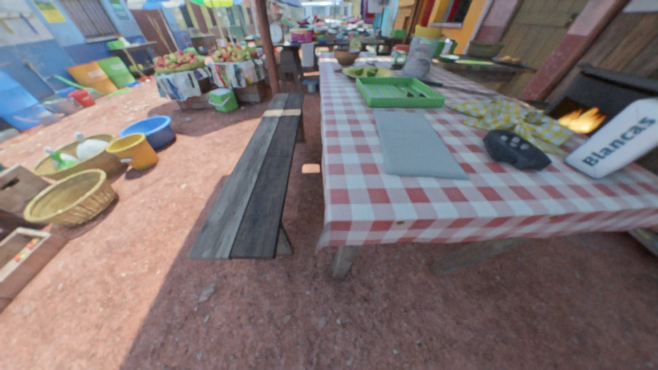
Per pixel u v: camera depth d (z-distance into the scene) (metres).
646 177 0.239
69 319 0.645
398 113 0.410
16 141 1.909
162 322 0.661
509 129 0.339
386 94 0.512
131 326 0.645
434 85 0.586
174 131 1.902
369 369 0.566
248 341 0.628
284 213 1.063
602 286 0.685
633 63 0.918
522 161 0.250
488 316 0.656
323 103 0.476
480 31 2.323
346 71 0.682
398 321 0.664
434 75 0.712
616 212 0.205
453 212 0.204
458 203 0.214
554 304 0.661
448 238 0.249
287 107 1.216
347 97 0.507
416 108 0.442
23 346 0.558
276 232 0.506
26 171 0.896
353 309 0.700
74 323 0.637
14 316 0.627
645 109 0.176
